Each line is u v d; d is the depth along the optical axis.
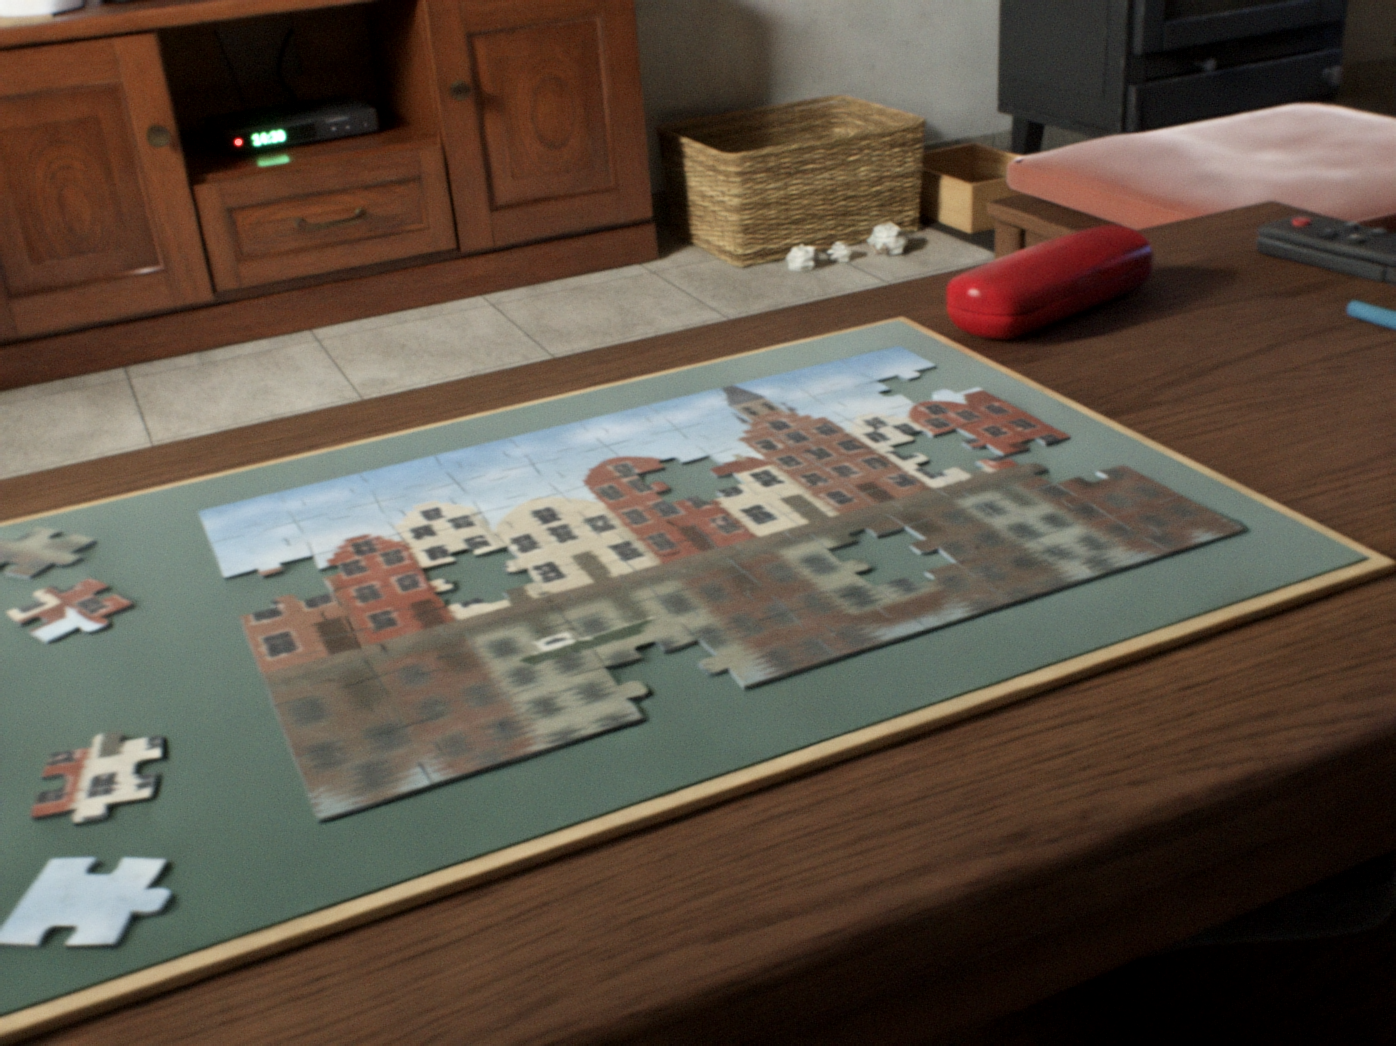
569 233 2.690
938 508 0.714
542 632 0.636
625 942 0.474
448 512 0.749
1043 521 0.694
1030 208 1.575
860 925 0.475
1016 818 0.515
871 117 2.893
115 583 0.710
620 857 0.512
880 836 0.512
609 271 2.738
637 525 0.721
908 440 0.788
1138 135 1.579
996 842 0.505
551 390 0.913
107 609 0.683
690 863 0.506
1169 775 0.531
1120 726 0.559
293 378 2.347
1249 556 0.655
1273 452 0.761
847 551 0.686
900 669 0.594
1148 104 2.685
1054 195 1.518
